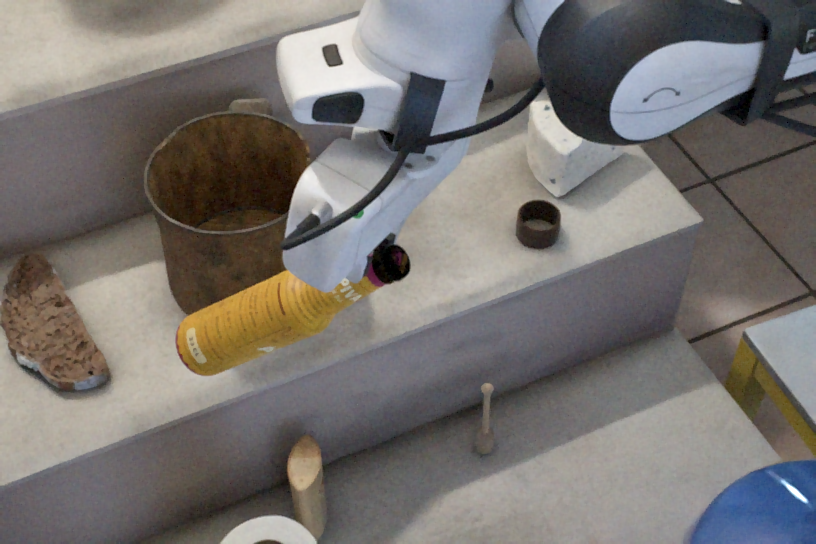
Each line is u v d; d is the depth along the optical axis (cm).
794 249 236.3
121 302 117.1
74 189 119.6
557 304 123.9
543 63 66.6
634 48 62.4
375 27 70.6
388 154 77.9
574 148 121.1
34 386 110.7
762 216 242.2
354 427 123.6
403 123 71.5
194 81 116.5
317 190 73.1
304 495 111.8
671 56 62.8
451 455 126.0
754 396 149.1
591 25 62.9
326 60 72.4
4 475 105.1
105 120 115.2
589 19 63.0
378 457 125.9
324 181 73.4
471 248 121.2
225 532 120.5
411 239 122.1
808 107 263.0
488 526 120.6
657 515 121.3
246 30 116.1
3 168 114.2
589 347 133.1
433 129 73.2
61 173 117.5
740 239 238.2
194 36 115.5
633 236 122.4
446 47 69.5
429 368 121.9
